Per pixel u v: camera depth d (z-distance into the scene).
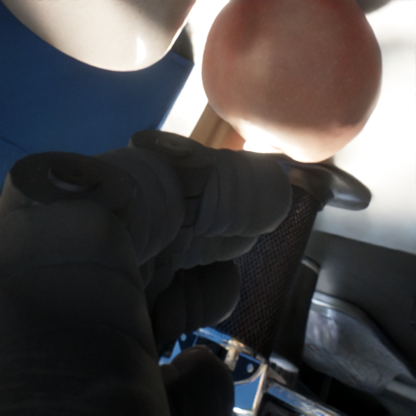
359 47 0.219
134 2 0.191
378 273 0.742
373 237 0.452
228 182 0.068
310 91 0.207
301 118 0.209
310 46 0.210
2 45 0.349
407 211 0.393
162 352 2.561
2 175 0.311
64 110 0.337
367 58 0.221
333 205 0.430
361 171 0.380
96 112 0.342
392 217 0.410
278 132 0.213
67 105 0.339
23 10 0.224
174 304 0.090
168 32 0.206
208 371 0.094
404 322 0.838
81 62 0.354
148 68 0.363
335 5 0.222
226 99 0.221
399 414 4.068
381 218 0.420
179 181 0.063
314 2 0.219
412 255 0.652
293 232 0.391
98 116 0.341
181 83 0.356
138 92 0.354
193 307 0.091
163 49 0.213
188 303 0.091
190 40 0.351
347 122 0.216
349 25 0.220
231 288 0.095
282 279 0.375
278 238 0.388
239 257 0.389
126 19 0.195
